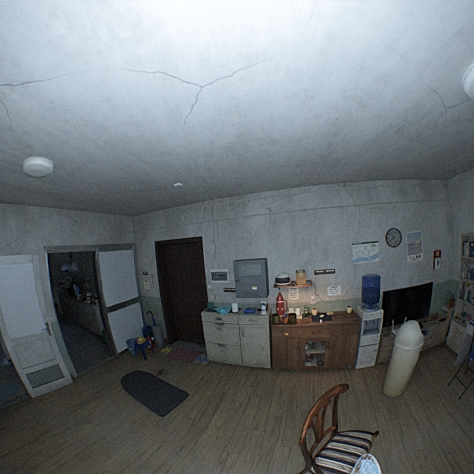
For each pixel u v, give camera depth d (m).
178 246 3.386
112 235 3.015
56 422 0.565
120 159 1.199
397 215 2.082
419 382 1.049
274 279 2.656
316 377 1.996
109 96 0.568
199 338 3.269
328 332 2.045
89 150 0.946
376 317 1.867
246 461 0.827
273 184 2.360
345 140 1.185
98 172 1.308
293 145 1.311
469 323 0.797
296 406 1.538
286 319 2.271
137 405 1.505
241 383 2.109
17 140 0.437
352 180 2.222
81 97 0.488
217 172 1.799
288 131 1.109
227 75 0.613
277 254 2.644
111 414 1.194
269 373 2.278
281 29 0.363
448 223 1.725
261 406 1.629
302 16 0.284
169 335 3.265
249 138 1.192
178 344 3.278
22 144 0.501
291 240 2.583
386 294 2.001
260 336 2.391
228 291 2.864
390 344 1.736
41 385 0.912
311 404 1.515
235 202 2.840
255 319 2.415
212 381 2.174
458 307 1.282
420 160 1.297
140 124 0.857
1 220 0.969
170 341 3.257
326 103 0.790
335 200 2.385
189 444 1.032
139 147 1.101
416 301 1.821
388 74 0.447
